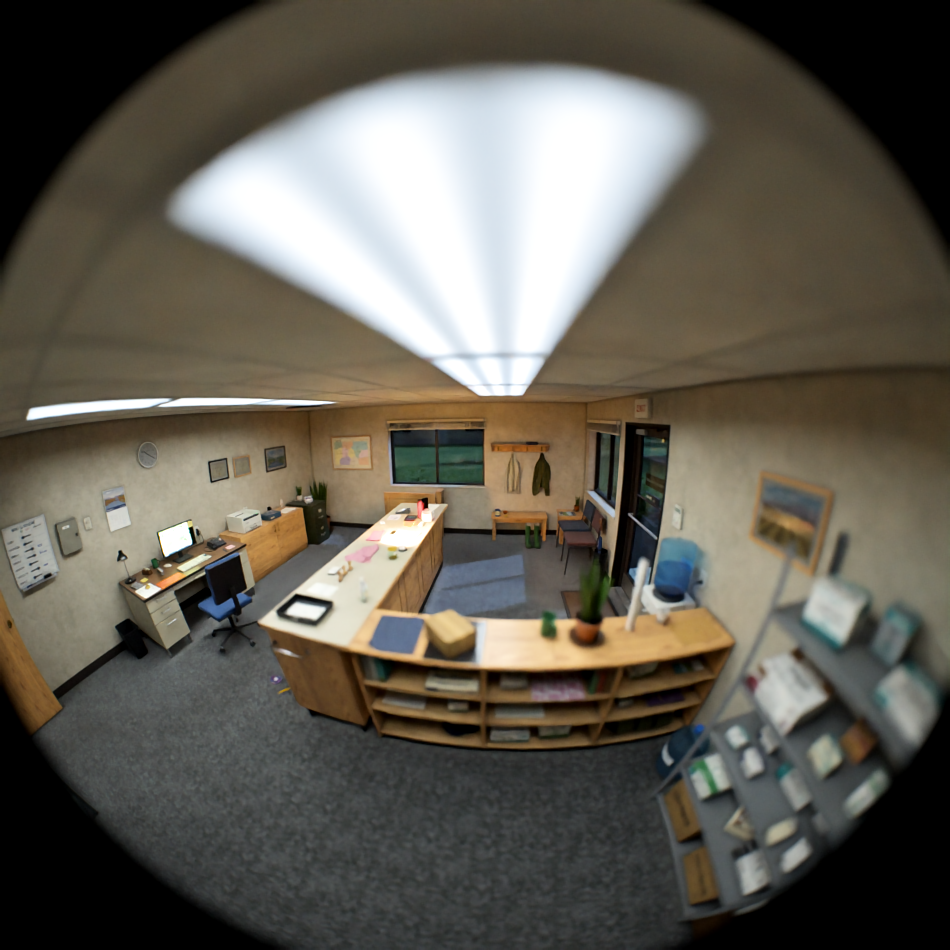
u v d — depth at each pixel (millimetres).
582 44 55
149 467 2209
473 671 1591
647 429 2881
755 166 116
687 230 280
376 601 1898
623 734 1469
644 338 877
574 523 4717
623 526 3480
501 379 2112
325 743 1453
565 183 236
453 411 5328
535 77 96
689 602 1697
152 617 1607
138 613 1658
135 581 1753
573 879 538
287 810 833
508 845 825
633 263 413
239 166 137
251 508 4054
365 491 5762
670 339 842
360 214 284
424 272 478
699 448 1826
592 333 887
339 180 211
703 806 578
